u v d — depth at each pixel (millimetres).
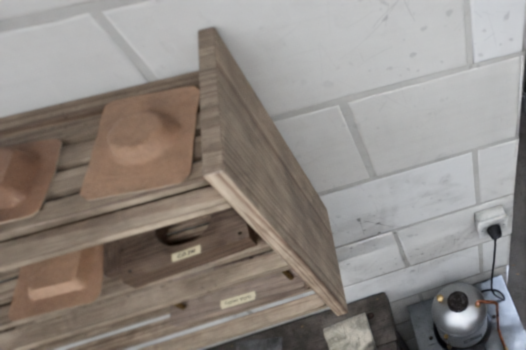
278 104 700
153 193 498
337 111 751
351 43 654
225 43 594
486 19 695
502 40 739
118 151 508
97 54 555
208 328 765
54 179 512
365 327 1306
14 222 483
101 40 543
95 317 603
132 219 479
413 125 836
